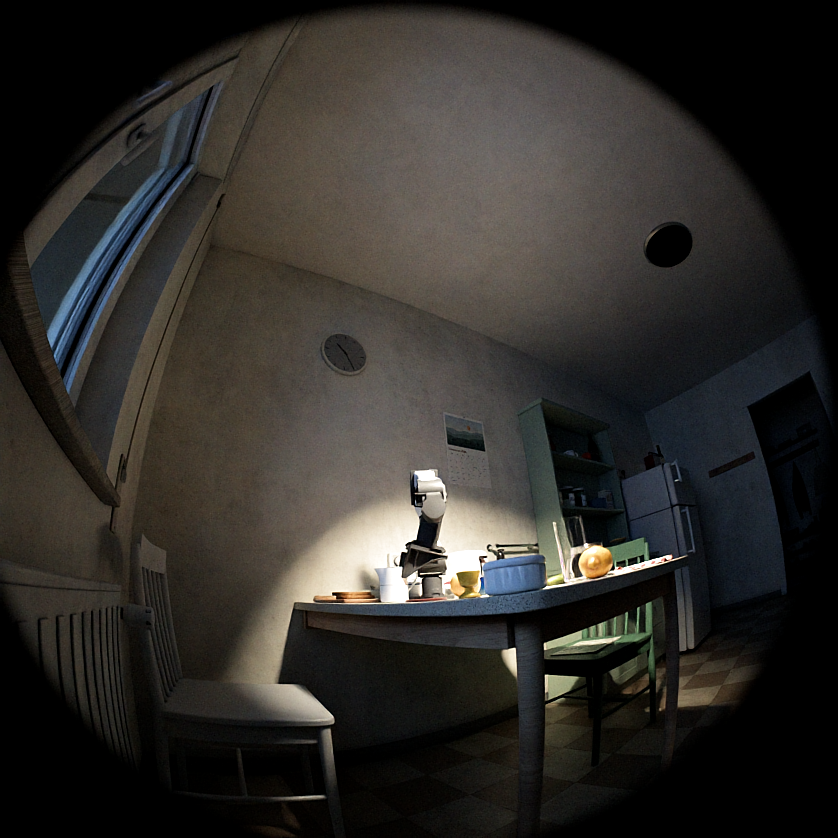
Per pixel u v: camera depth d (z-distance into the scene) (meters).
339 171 1.490
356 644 1.420
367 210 1.721
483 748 1.234
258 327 1.762
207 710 0.638
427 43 0.891
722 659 1.381
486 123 1.258
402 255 2.021
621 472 3.069
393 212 1.742
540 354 2.944
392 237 1.897
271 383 1.691
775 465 3.493
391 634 0.829
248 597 1.285
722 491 2.960
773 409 3.621
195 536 1.269
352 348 1.983
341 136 1.312
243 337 1.698
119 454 0.826
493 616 0.582
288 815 0.670
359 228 1.826
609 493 2.567
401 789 0.905
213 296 1.685
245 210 1.620
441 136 1.335
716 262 1.826
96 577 0.615
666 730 0.660
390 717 1.335
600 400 3.394
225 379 1.575
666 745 0.631
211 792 0.709
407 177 1.547
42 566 0.321
